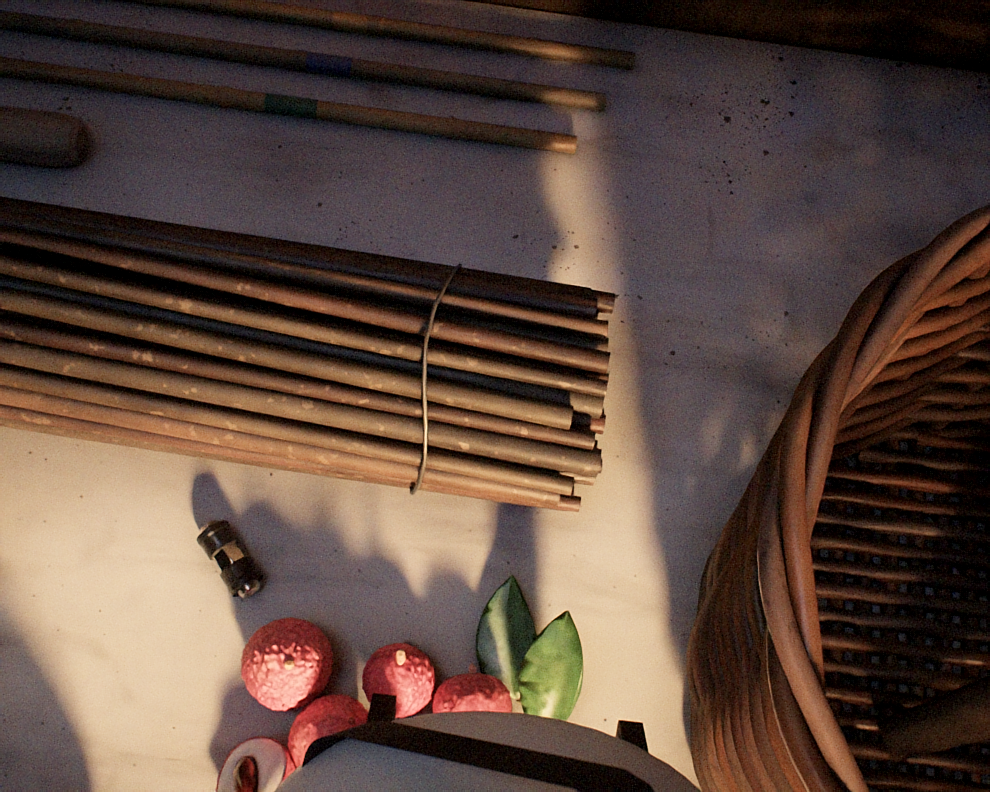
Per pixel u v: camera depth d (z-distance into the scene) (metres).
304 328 0.499
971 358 0.516
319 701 0.513
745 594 0.398
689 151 0.649
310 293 0.505
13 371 0.504
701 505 0.581
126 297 0.502
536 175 0.638
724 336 0.613
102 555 0.556
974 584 0.567
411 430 0.499
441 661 0.549
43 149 0.603
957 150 0.659
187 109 0.639
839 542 0.567
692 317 0.615
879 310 0.403
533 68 0.661
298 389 0.498
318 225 0.621
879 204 0.645
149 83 0.634
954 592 0.574
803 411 0.385
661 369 0.604
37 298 0.498
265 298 0.505
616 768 0.153
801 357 0.611
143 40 0.644
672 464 0.587
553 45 0.657
